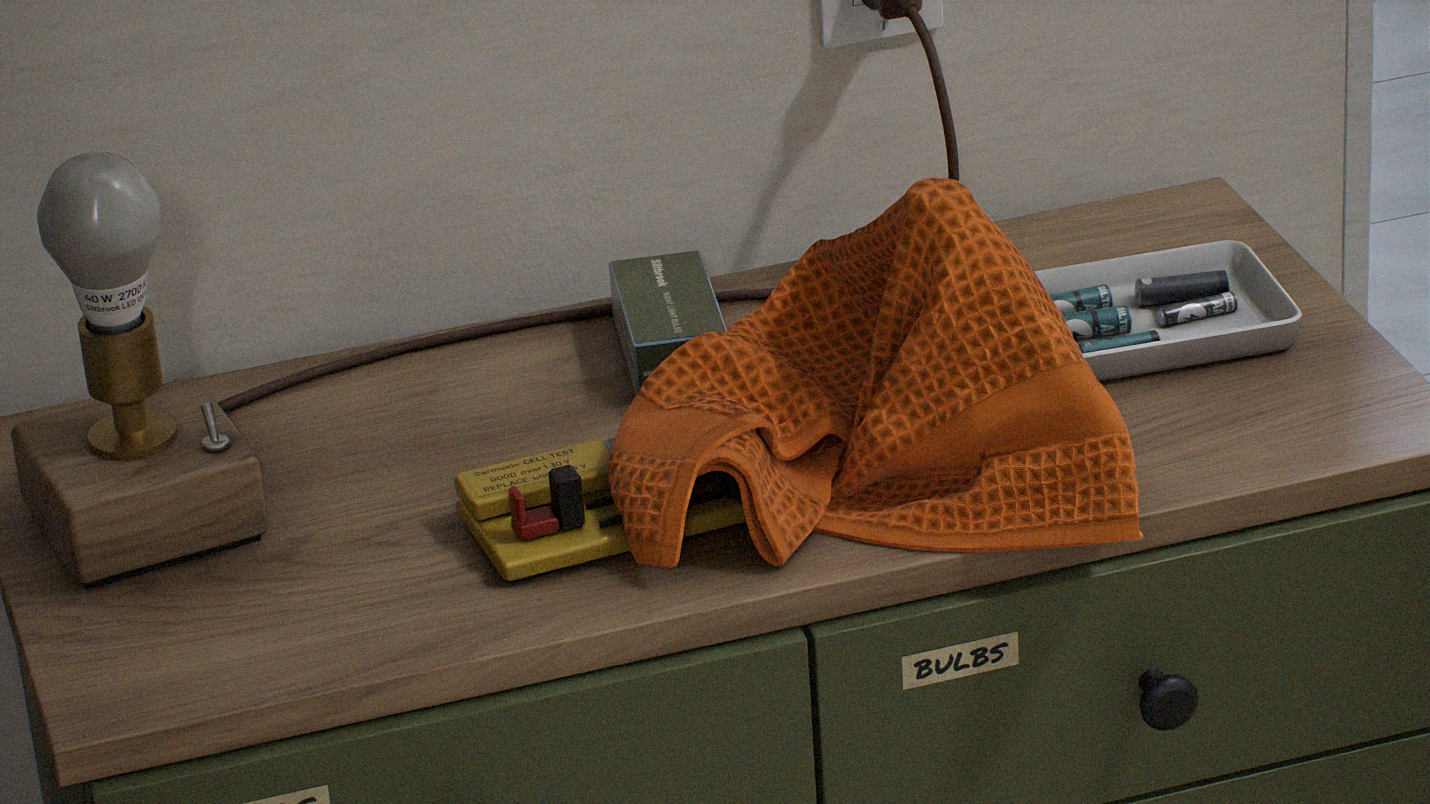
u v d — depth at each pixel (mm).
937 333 1924
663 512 1910
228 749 1850
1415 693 2038
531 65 2136
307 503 2006
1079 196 2277
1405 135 4177
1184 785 2026
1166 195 2251
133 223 1892
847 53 2190
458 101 2133
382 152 2133
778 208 2222
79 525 1923
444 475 2022
